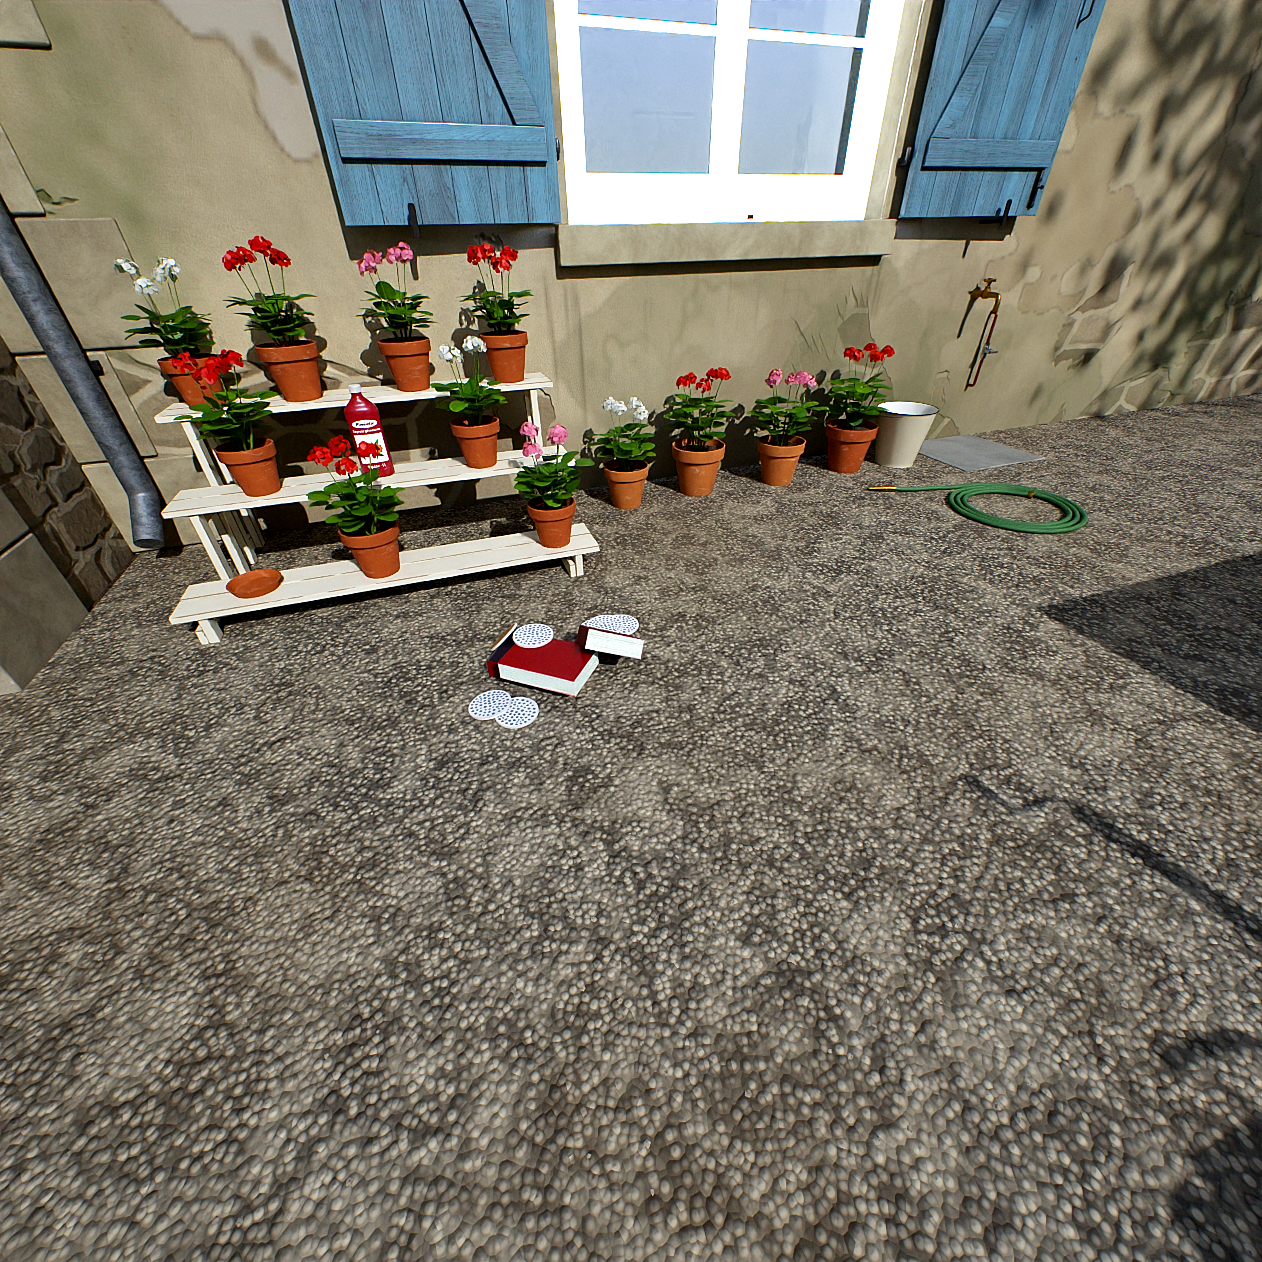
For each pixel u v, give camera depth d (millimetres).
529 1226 598
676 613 1590
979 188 2183
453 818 1032
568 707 1274
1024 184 2227
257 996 791
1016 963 803
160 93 1445
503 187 1710
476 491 2285
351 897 909
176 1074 717
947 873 920
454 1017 763
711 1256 577
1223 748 1128
